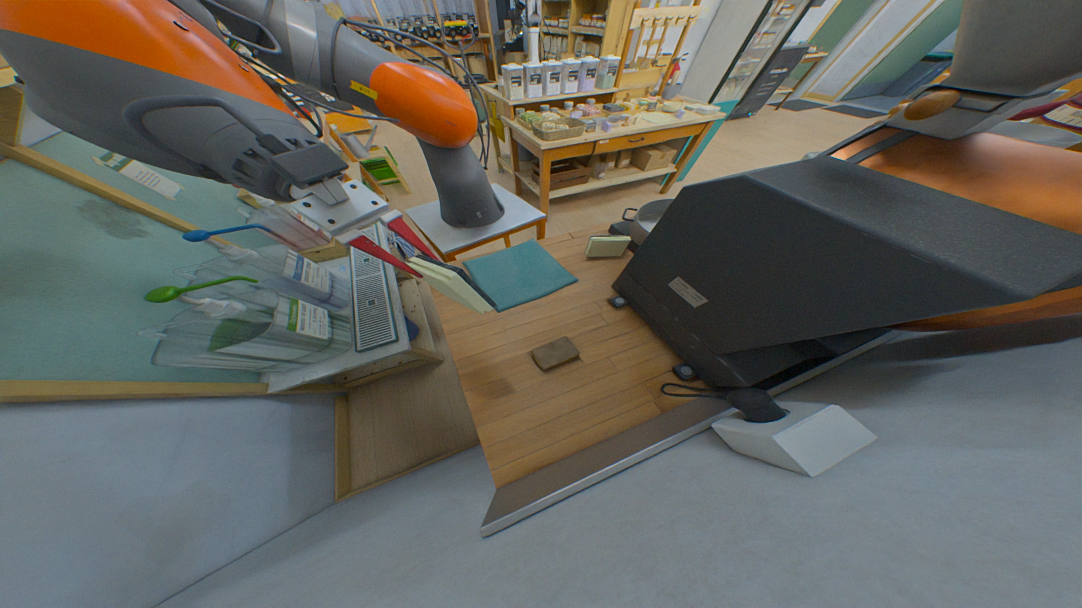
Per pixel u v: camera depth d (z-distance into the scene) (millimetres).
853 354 391
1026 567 97
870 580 111
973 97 232
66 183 632
